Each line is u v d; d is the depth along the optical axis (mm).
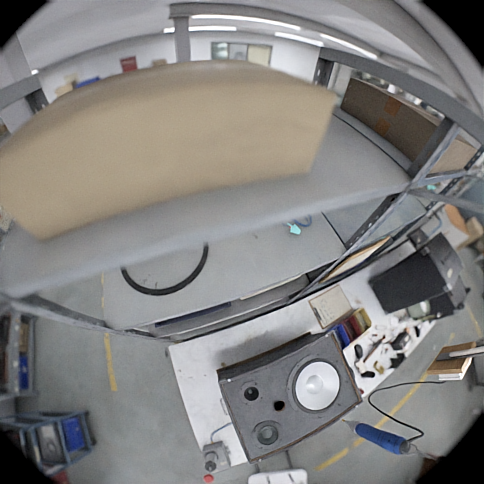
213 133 163
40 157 105
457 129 170
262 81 144
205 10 654
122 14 557
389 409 1197
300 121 179
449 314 855
